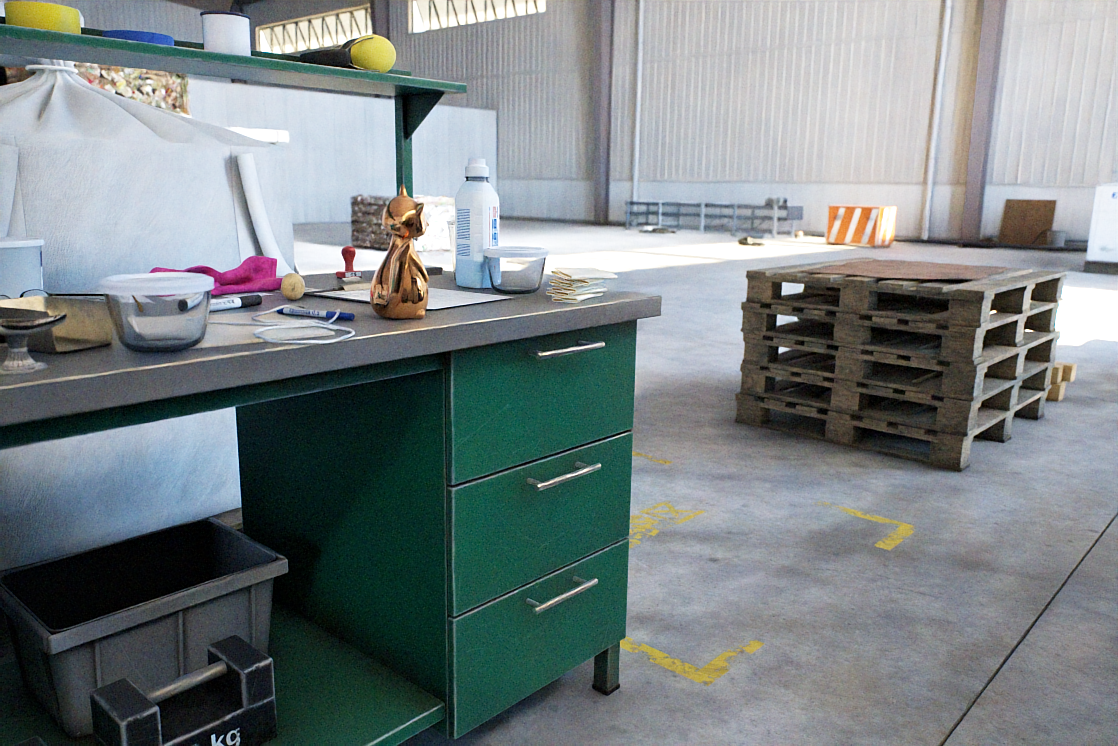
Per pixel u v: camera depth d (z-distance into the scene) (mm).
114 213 2104
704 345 5938
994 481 3247
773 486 3150
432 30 27327
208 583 1462
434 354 1338
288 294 1484
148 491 2257
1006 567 2503
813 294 4193
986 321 3281
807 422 4023
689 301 8213
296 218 21570
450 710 1479
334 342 1134
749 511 2902
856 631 2125
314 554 1703
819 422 4026
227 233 2327
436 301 1497
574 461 1609
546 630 1624
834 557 2551
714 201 21460
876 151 18653
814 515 2877
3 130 1935
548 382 1521
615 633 1797
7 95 2162
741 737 1707
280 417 1714
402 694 1501
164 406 1037
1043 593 2344
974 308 3242
